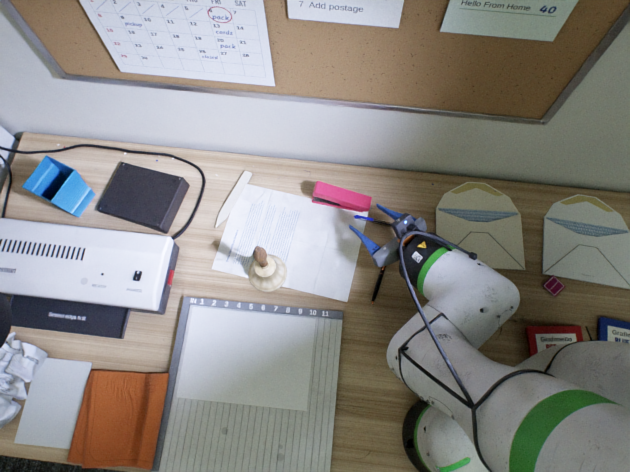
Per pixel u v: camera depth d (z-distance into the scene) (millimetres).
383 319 977
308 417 906
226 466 879
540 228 1041
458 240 1027
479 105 839
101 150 1111
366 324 974
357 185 1077
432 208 1058
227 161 1099
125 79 887
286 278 1006
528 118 854
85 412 911
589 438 360
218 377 930
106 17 734
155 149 1111
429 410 805
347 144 1037
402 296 992
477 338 718
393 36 710
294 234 1038
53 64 864
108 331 930
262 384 926
